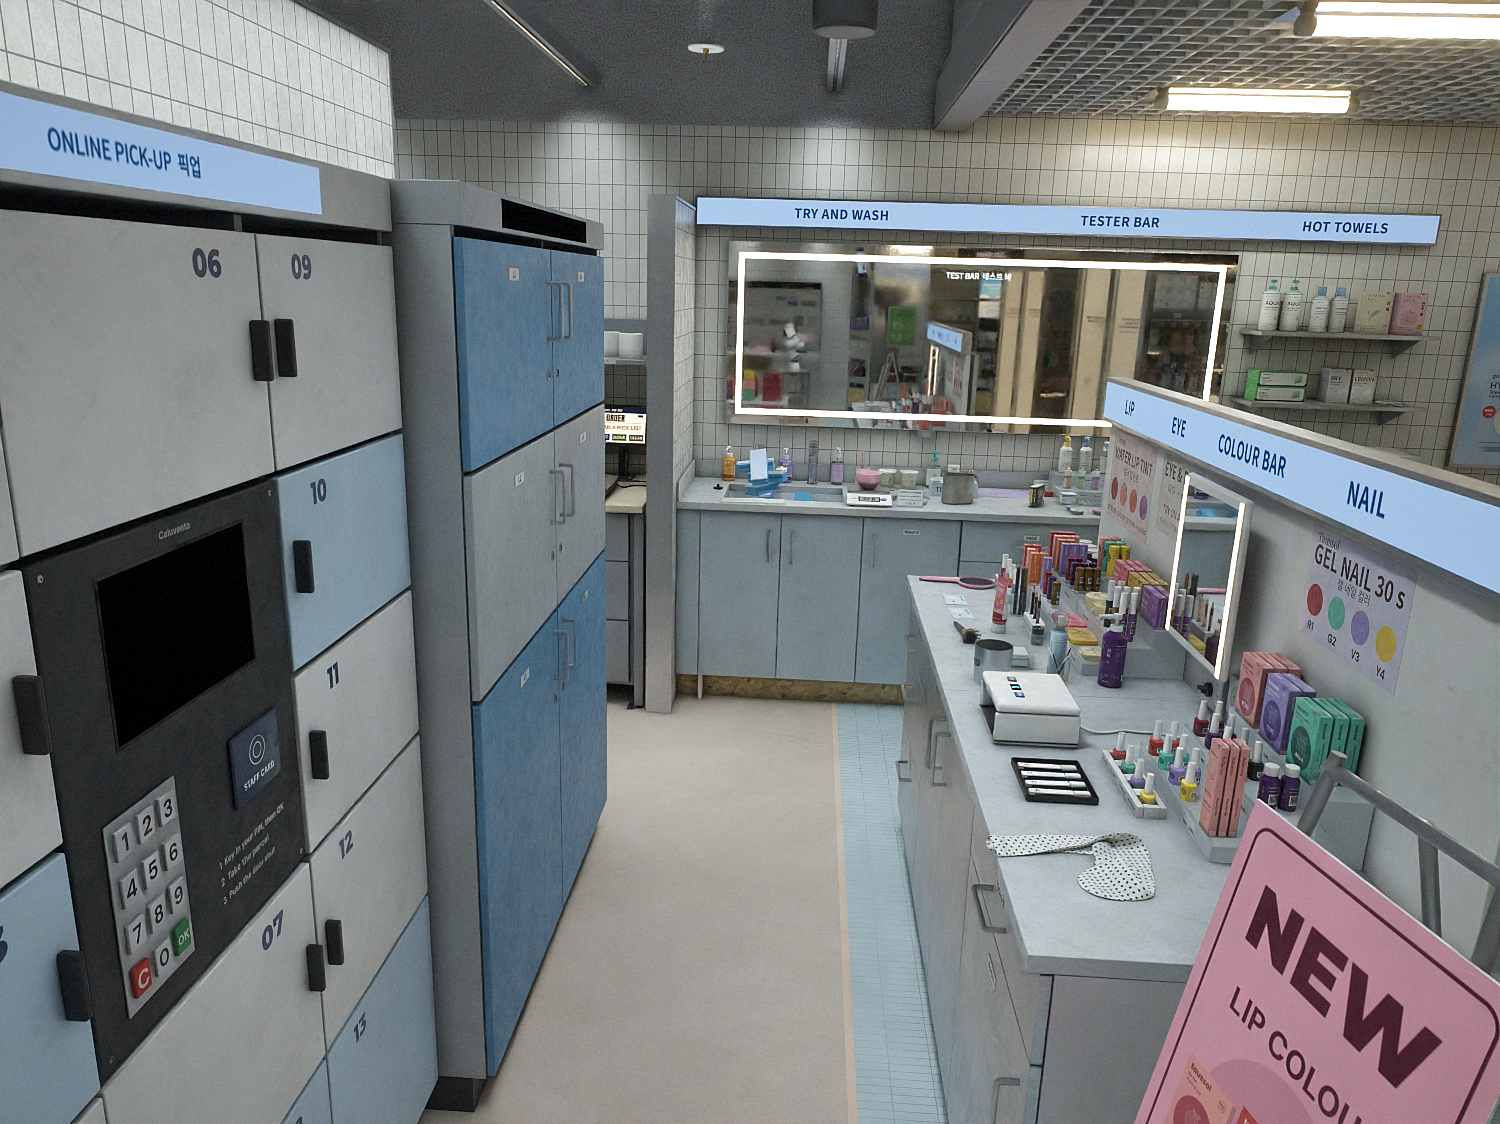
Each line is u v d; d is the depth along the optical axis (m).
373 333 1.792
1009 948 1.685
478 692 2.083
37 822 1.041
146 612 1.202
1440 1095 0.987
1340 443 1.842
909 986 2.802
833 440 4.952
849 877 3.312
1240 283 4.668
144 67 1.937
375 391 1.810
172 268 1.222
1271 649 2.072
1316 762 1.723
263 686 1.475
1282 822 1.247
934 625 2.895
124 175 1.133
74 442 1.073
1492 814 1.397
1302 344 4.718
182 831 1.294
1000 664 2.437
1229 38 3.168
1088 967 1.466
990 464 4.936
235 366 1.363
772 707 4.629
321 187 1.583
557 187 4.739
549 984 2.768
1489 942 0.977
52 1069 1.077
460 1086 2.320
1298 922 1.194
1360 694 1.738
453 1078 2.316
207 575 1.322
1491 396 4.704
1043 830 1.806
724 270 4.787
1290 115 4.388
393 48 4.633
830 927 3.050
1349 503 1.740
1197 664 2.453
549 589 2.618
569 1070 2.469
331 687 1.684
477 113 4.680
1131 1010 1.479
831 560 4.481
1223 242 4.630
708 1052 2.540
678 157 4.676
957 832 2.263
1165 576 2.695
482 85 4.649
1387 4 2.692
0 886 0.996
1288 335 4.483
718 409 4.948
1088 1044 1.497
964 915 2.131
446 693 2.084
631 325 4.862
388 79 3.025
